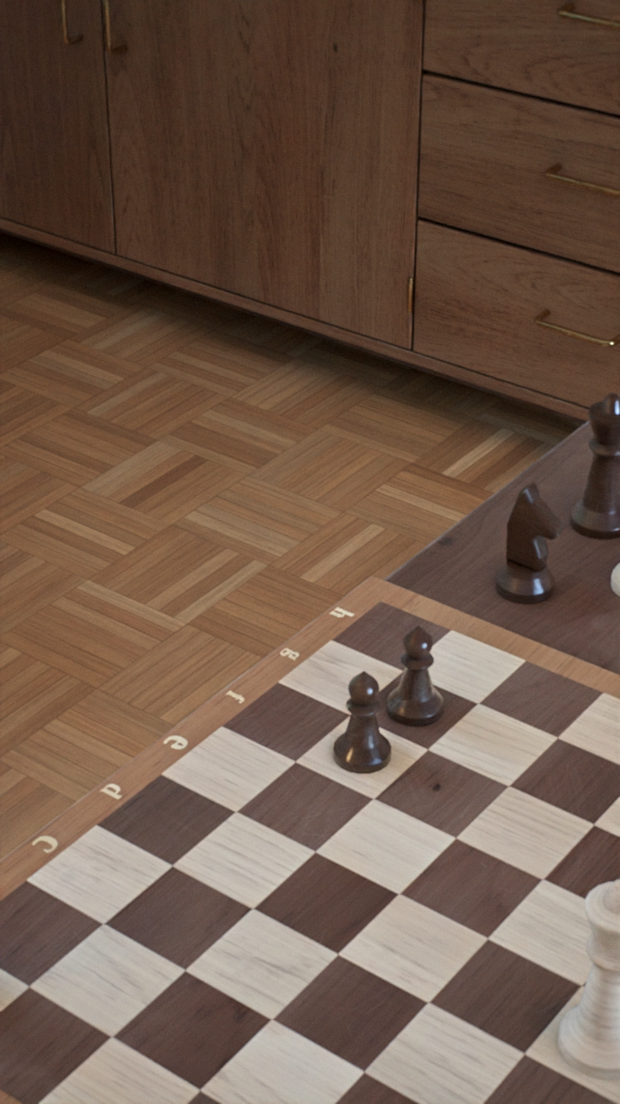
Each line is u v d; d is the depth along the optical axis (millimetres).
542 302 2375
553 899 799
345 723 902
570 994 753
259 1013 744
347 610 984
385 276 2513
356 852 824
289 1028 737
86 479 2506
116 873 812
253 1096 708
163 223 2723
